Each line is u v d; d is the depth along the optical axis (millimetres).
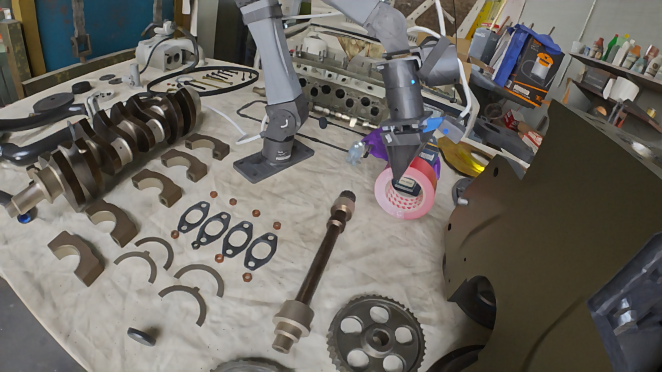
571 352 100
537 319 142
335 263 408
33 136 443
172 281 313
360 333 306
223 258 363
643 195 82
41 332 608
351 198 493
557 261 142
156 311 272
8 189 310
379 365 269
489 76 2683
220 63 1108
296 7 2927
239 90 880
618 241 93
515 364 145
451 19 1770
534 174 193
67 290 241
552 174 168
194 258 353
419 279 411
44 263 251
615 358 73
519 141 1074
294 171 576
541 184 181
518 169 233
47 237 282
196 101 583
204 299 308
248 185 508
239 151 591
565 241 139
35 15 634
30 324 605
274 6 403
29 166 344
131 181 434
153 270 313
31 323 610
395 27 362
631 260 83
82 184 389
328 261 408
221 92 821
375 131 741
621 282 86
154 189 436
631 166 92
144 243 344
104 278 277
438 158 746
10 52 610
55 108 547
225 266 357
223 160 552
